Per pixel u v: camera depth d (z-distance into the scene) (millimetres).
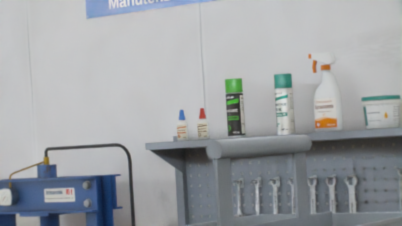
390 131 3638
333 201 3989
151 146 4169
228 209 1360
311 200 4038
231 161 4260
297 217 1493
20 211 4464
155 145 4159
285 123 3926
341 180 4005
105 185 4387
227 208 1358
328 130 3832
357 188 3970
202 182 4334
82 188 4317
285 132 3925
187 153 4372
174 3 4435
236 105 4042
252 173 4209
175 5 4432
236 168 4248
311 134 3798
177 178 4377
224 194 1355
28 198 4471
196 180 4350
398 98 3719
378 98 3694
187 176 4373
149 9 4503
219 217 1346
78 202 4329
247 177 4222
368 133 3681
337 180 4014
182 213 4366
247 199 4223
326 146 4036
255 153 1405
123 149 4284
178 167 4338
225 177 1359
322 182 4047
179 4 4422
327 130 3834
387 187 3907
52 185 4401
